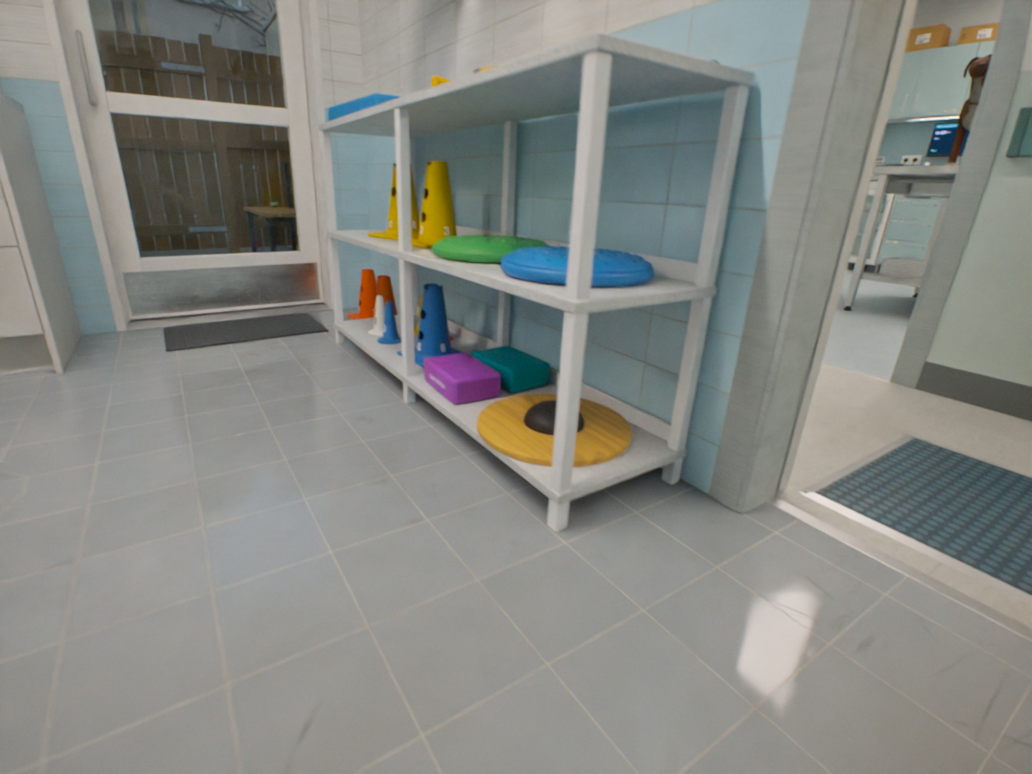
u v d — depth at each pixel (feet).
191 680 2.266
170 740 2.018
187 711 2.132
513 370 4.720
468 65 5.555
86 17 6.609
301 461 4.106
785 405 3.417
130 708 2.136
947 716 2.199
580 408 4.390
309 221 8.908
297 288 9.158
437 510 3.540
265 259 8.722
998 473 4.203
